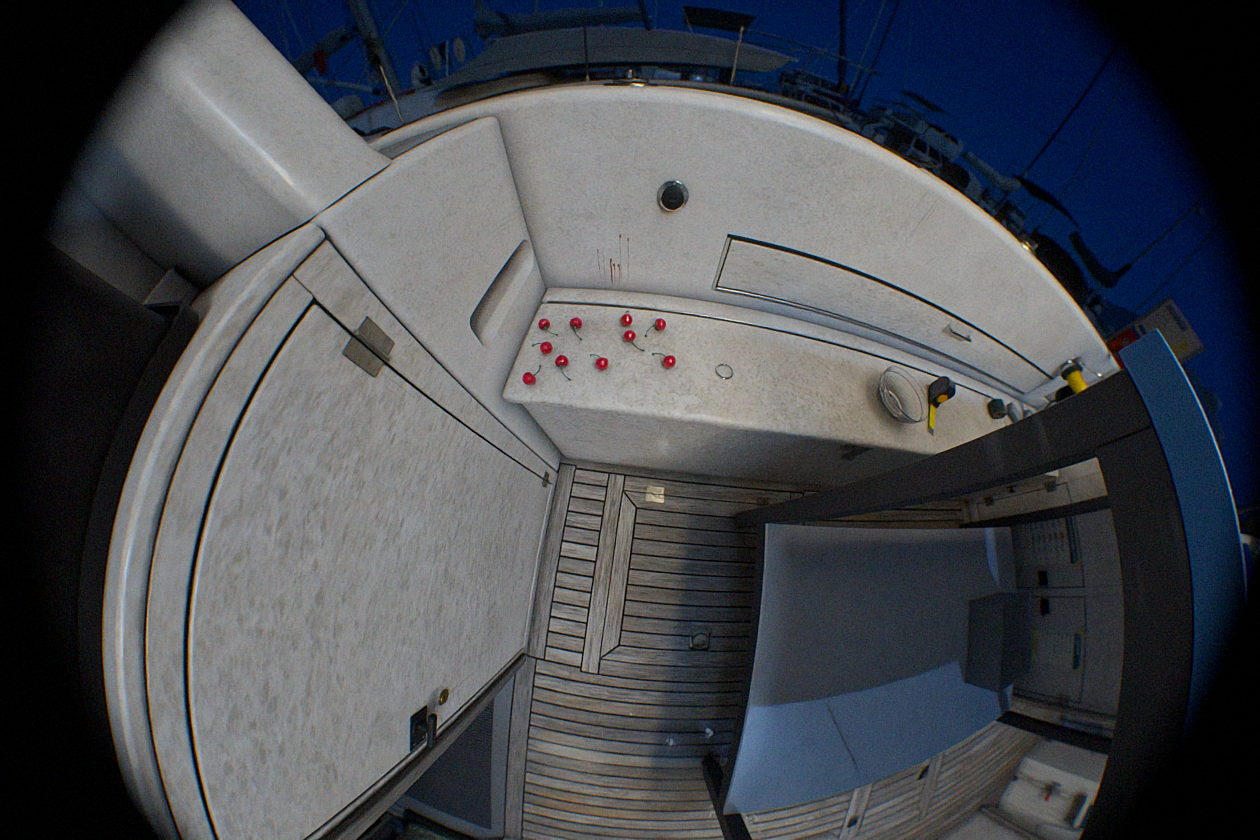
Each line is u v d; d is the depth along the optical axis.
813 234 0.364
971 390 0.526
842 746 0.361
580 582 0.745
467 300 0.316
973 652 0.394
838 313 0.509
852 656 0.464
